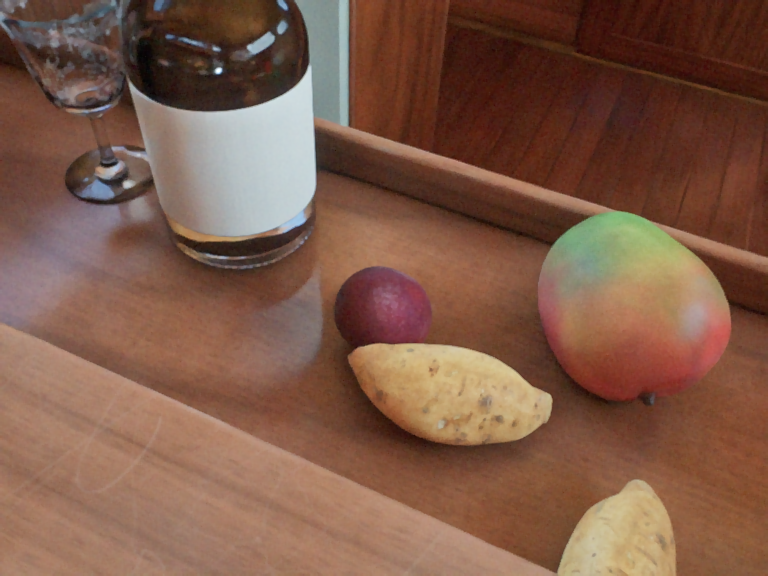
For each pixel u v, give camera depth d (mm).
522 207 504
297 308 468
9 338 235
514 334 461
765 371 449
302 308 469
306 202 480
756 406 431
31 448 209
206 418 219
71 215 519
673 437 414
